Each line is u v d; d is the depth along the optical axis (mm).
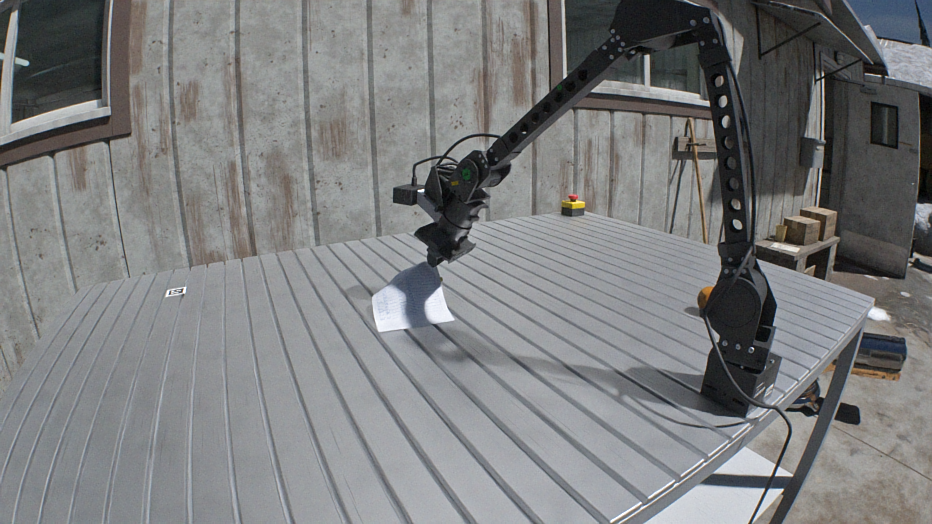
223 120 1325
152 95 1191
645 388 627
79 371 641
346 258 1296
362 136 1553
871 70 3745
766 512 1213
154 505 389
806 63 2860
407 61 1546
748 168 2683
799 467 1034
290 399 619
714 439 493
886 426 1418
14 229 1040
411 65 1556
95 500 370
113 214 1228
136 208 1261
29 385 566
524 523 404
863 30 2850
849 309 807
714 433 504
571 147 1963
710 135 2399
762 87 2576
